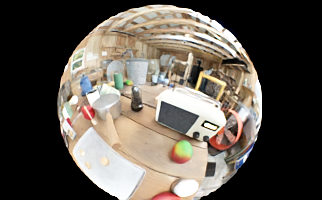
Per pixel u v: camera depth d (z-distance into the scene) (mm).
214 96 1848
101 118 228
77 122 163
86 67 876
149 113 342
